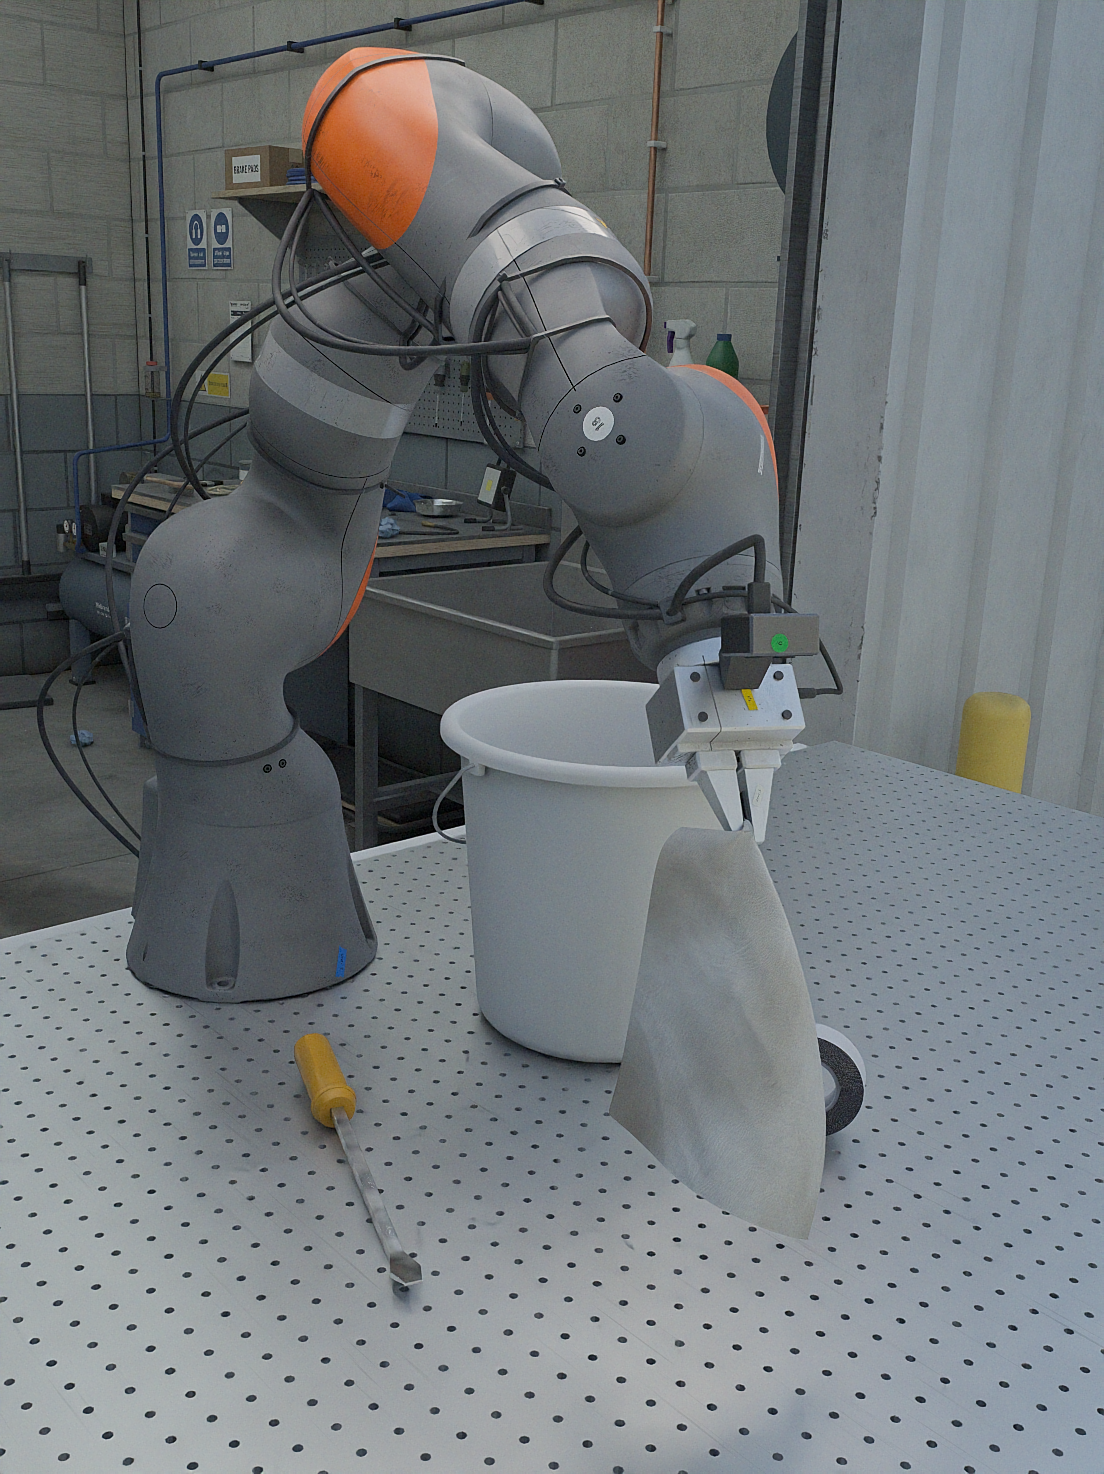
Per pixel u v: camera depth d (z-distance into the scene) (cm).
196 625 122.6
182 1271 94.4
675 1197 104.7
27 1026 125.6
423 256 102.4
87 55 550.9
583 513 87.3
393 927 149.2
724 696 84.6
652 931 87.0
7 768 472.5
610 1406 84.1
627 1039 90.1
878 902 161.2
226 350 115.9
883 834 183.4
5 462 566.2
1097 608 288.3
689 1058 86.5
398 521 418.4
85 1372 85.1
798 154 229.9
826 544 236.7
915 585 240.9
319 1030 127.0
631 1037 89.9
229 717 126.0
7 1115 111.7
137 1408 82.5
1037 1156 111.9
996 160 228.5
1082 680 286.6
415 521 419.8
